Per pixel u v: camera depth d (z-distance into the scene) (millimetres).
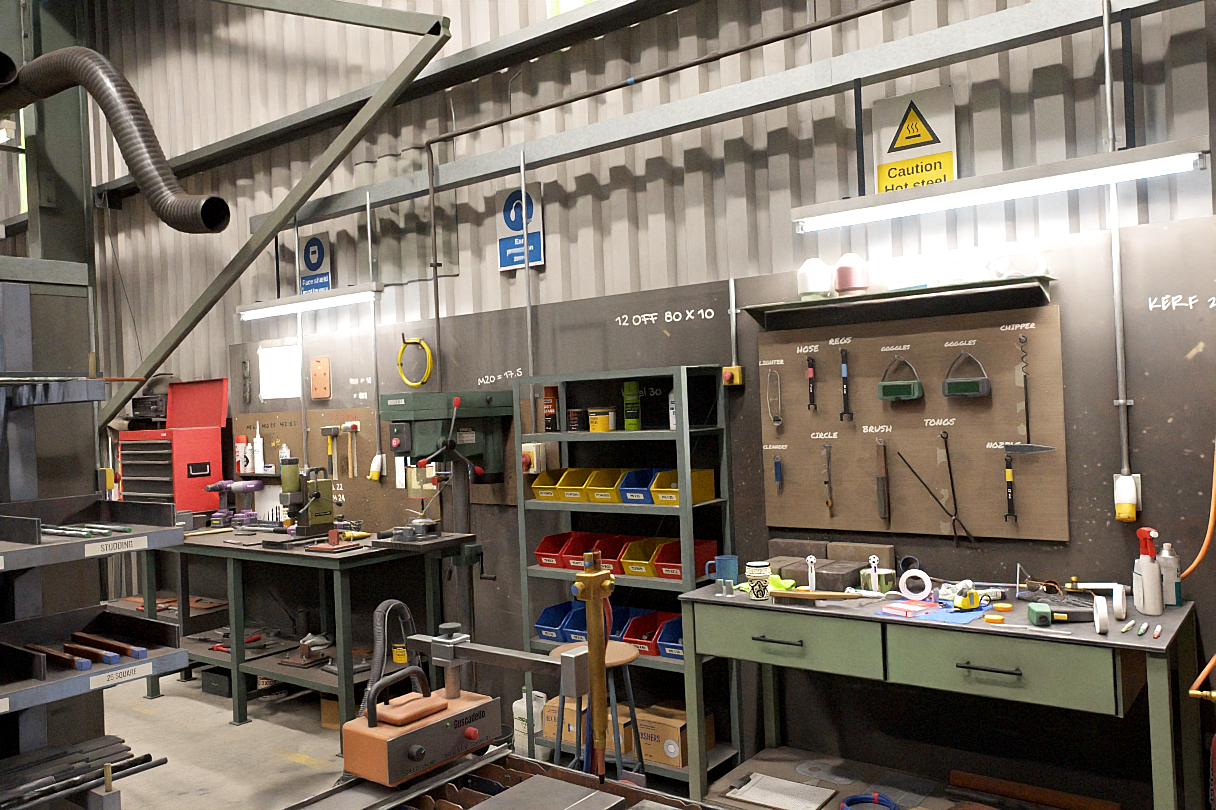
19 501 2917
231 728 4737
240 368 5817
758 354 3653
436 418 4041
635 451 4018
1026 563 3080
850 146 3665
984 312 3117
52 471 3078
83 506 3062
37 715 2941
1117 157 2757
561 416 4211
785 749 3572
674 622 3701
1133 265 2876
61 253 6740
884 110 3527
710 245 4028
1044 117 3207
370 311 5370
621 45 4270
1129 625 2507
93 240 6834
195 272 6485
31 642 2929
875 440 3351
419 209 5123
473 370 4596
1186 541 2808
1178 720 2833
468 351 4614
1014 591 3025
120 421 6563
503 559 4502
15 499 2913
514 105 4668
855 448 3397
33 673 2557
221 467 5879
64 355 3120
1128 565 2902
